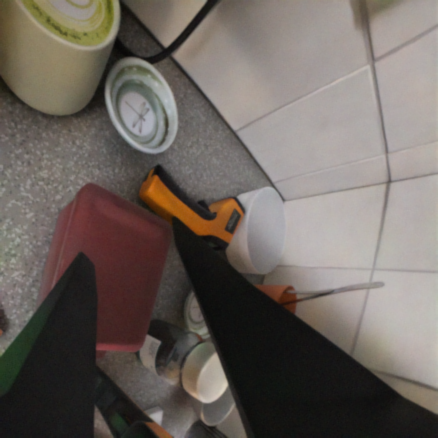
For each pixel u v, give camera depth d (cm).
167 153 24.4
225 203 26.0
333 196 33.0
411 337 21.9
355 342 26.5
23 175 17.3
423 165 22.8
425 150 21.1
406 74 16.1
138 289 15.9
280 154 30.5
